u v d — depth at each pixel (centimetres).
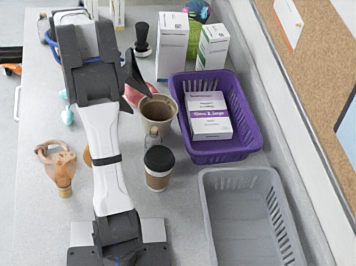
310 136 90.8
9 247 190.4
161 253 93.2
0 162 216.5
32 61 128.2
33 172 105.1
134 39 138.2
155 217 100.5
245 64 124.2
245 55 124.1
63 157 106.1
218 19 146.0
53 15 91.8
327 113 84.9
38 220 97.6
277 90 109.4
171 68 124.1
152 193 104.4
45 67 127.1
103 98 80.6
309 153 95.6
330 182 87.9
